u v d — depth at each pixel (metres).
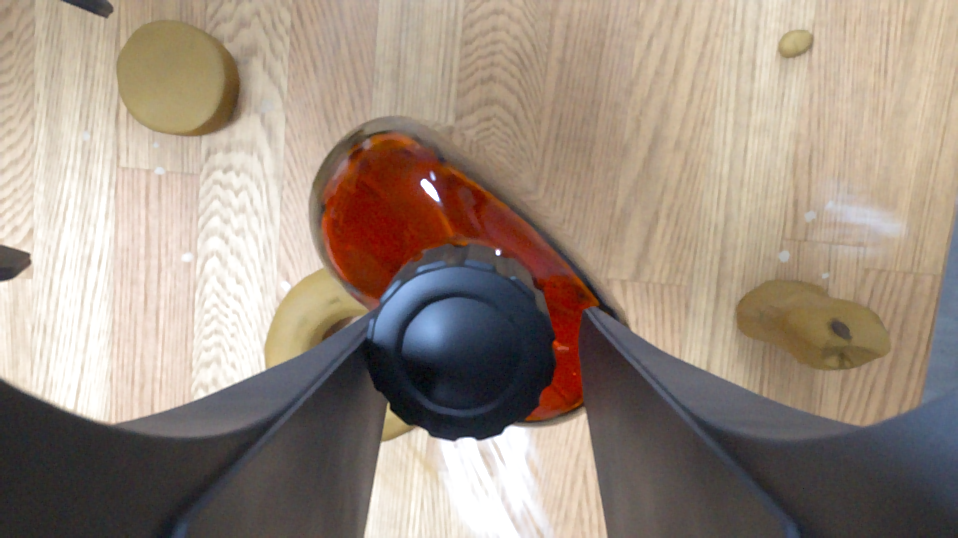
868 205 0.362
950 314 1.170
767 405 0.078
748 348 0.373
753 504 0.058
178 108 0.342
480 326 0.110
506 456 0.384
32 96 0.365
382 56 0.358
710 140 0.360
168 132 0.346
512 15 0.354
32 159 0.369
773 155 0.360
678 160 0.361
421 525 0.390
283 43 0.358
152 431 0.062
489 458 0.384
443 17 0.355
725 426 0.067
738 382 0.376
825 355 0.292
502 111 0.360
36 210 0.372
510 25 0.355
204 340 0.379
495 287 0.110
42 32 0.360
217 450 0.060
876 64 0.353
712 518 0.068
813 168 0.360
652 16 0.352
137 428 0.065
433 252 0.121
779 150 0.360
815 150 0.359
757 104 0.357
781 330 0.319
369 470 0.123
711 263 0.368
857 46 0.352
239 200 0.369
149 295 0.377
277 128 0.364
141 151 0.367
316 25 0.357
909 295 0.368
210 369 0.381
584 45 0.355
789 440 0.054
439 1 0.354
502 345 0.111
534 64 0.357
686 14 0.352
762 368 0.374
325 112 0.362
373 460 0.126
